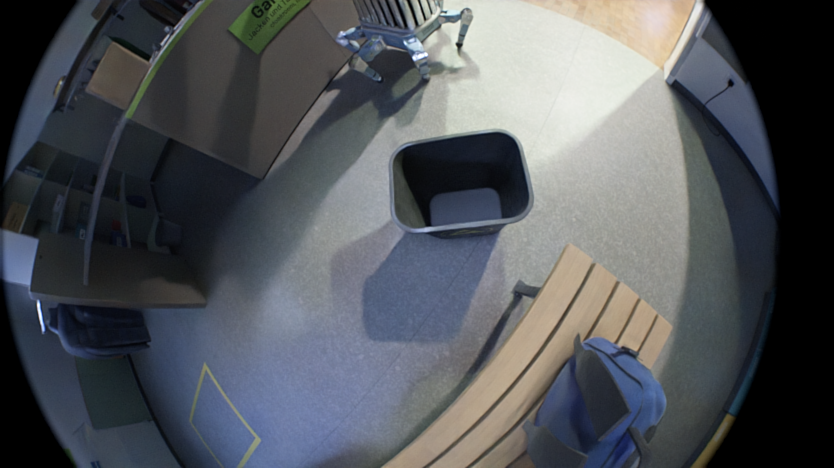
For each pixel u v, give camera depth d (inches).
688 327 20.27
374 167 45.34
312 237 47.39
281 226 50.66
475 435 17.27
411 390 36.54
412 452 18.68
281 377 45.14
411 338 38.15
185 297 51.93
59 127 29.56
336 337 42.42
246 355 49.32
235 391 49.43
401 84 46.77
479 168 32.02
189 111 31.52
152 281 45.88
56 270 18.57
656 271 25.48
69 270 22.51
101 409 42.91
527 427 13.66
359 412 38.58
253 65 36.26
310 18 37.86
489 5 43.35
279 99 45.81
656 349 12.54
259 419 45.74
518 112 37.88
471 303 36.08
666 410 18.08
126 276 38.86
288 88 45.80
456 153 28.62
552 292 17.63
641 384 6.45
